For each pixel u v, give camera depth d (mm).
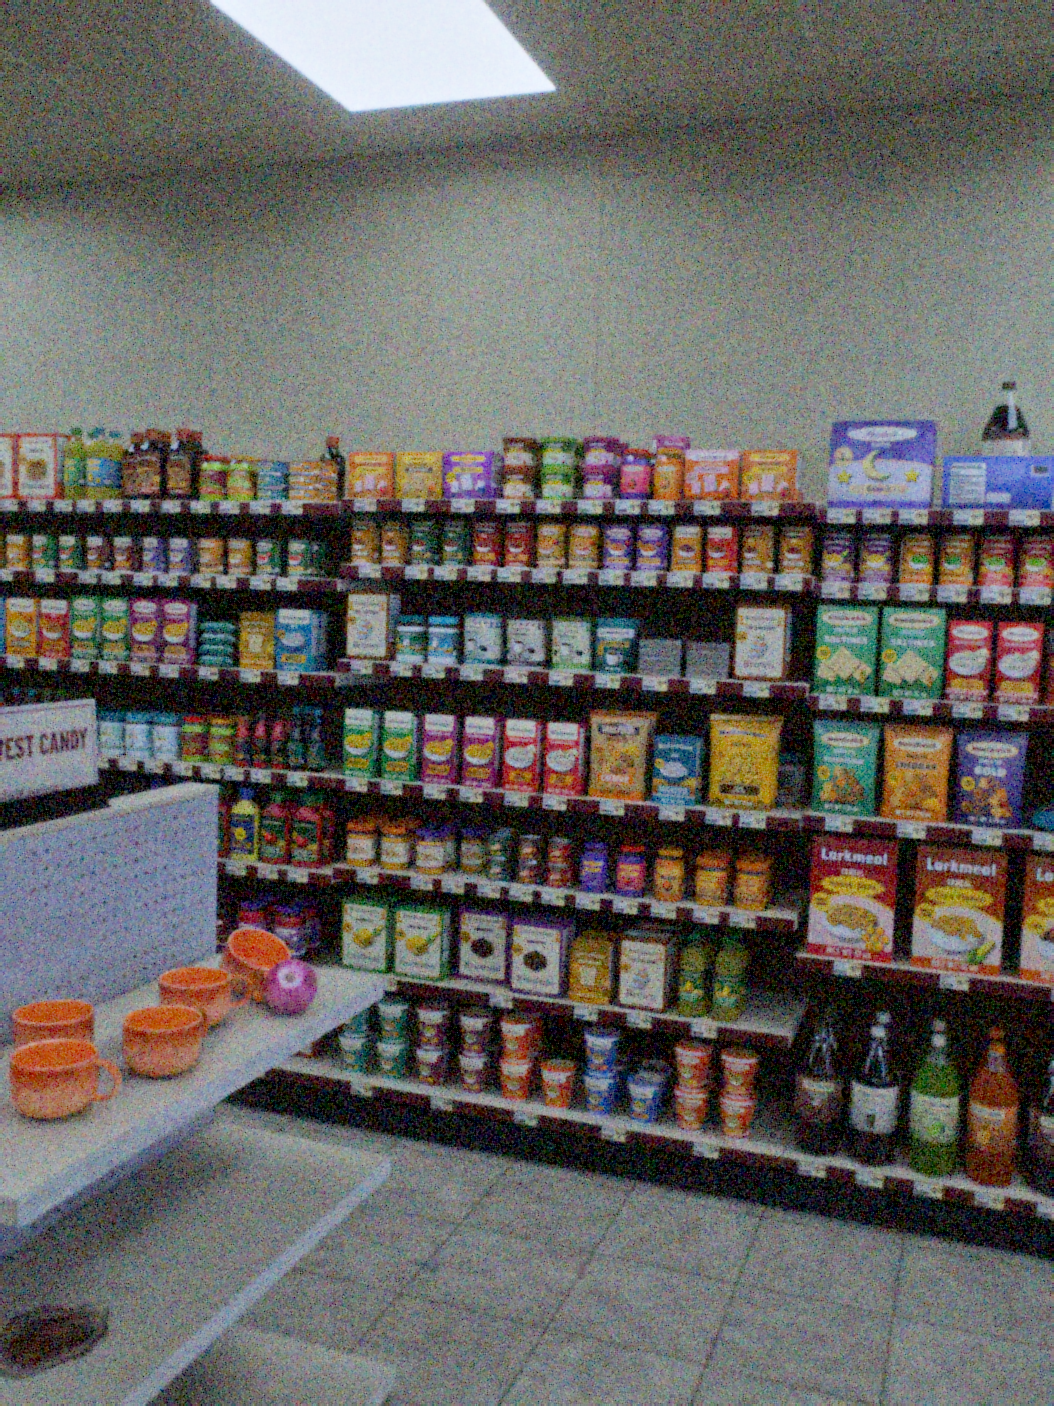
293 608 3800
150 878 2046
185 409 3957
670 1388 2361
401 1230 2912
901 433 2901
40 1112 1496
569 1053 3597
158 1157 2112
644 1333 2536
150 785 4010
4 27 2939
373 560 3384
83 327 4063
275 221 3812
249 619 3498
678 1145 3124
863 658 2960
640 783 3172
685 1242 2901
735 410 3394
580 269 3510
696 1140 3115
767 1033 3069
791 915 3064
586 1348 2478
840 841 3003
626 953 3199
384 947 3423
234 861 3549
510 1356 2444
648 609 3440
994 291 3163
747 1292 2699
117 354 4027
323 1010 1949
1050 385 3134
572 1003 3239
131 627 3627
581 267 3509
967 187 3169
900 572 2941
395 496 3356
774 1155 3049
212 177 3874
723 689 3051
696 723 3416
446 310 3649
